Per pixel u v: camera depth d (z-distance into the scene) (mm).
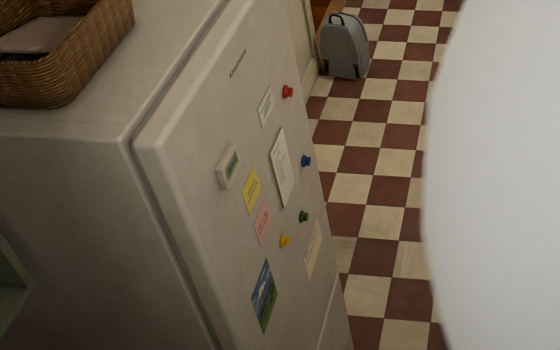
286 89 1530
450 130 133
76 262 1210
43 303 1318
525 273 104
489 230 114
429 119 155
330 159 3493
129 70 1128
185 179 1072
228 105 1228
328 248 2023
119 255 1180
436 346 2639
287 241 1561
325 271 2000
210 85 1148
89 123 1019
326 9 4699
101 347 1411
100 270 1218
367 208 3219
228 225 1254
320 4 4755
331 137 3630
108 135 997
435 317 2742
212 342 1356
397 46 4316
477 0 142
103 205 1091
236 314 1315
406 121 3724
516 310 107
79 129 1009
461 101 129
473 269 119
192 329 1320
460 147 127
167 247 1152
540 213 101
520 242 105
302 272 1758
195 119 1098
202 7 1288
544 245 100
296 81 1629
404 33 4436
